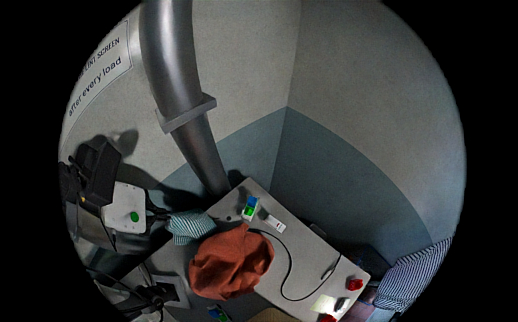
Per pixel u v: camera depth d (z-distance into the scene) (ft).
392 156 1.116
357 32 0.515
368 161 1.493
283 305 0.767
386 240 1.668
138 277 0.614
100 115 0.278
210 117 1.179
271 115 1.961
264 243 1.182
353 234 2.590
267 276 1.000
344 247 3.267
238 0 0.351
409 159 0.882
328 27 0.702
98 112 0.249
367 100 1.053
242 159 2.163
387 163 1.227
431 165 0.542
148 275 0.714
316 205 3.212
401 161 1.011
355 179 1.852
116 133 0.481
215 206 1.442
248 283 0.819
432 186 0.553
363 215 2.047
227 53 0.797
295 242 1.235
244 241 1.179
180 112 0.607
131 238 0.769
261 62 1.110
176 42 0.294
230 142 1.667
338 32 0.682
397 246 1.372
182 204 1.619
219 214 1.388
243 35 0.726
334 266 0.998
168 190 1.269
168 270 0.866
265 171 3.368
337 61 1.006
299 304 0.760
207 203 2.158
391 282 0.814
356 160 1.665
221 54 0.770
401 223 1.234
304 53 1.216
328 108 1.561
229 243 1.078
